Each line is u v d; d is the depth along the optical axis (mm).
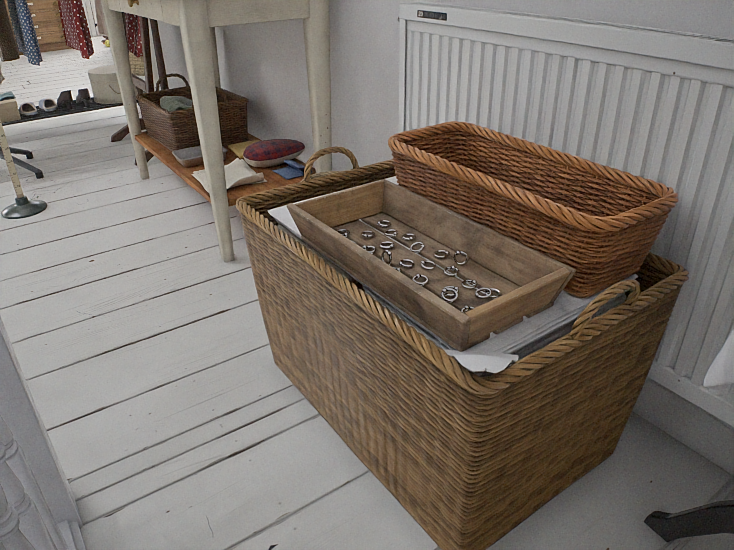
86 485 1071
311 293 1013
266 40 2151
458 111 1297
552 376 767
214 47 2433
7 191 2413
